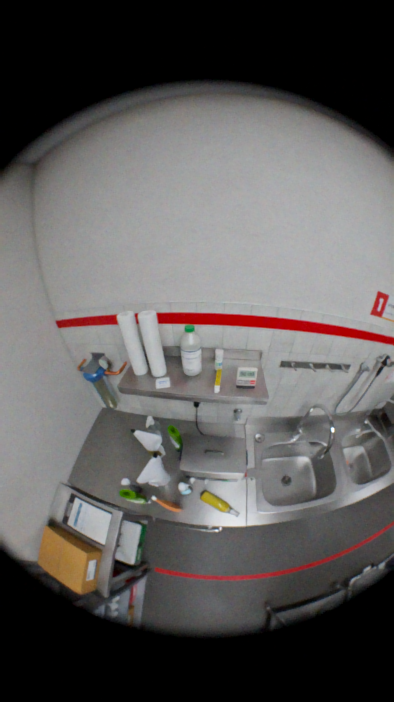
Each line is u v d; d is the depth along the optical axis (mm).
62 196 288
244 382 572
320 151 165
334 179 228
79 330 696
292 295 533
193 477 723
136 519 740
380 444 782
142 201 365
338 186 242
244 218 394
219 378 566
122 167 266
